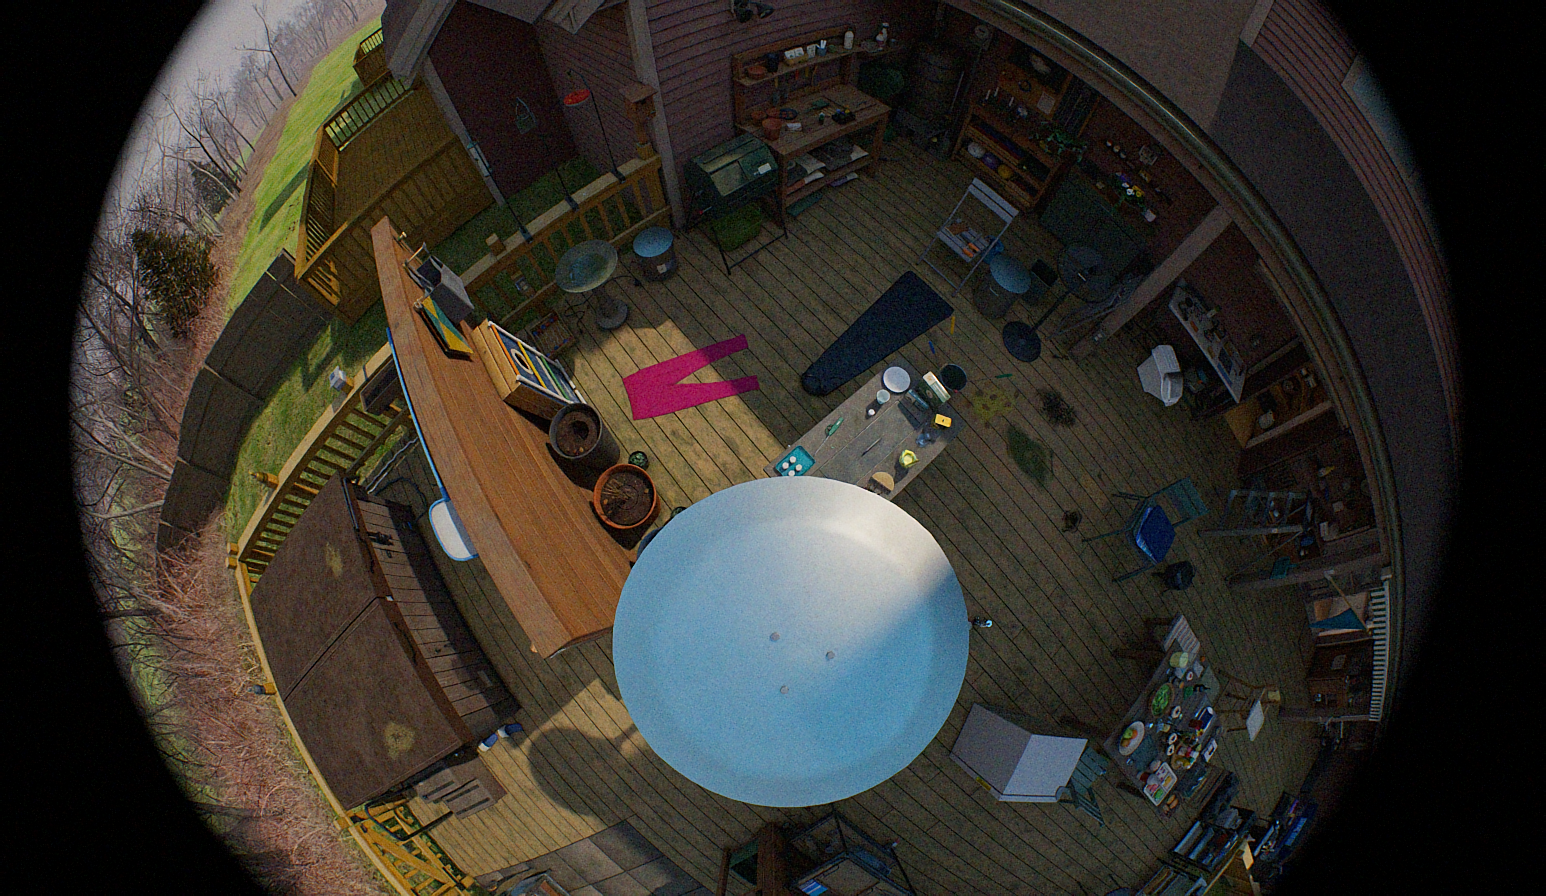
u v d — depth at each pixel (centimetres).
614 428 326.4
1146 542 234.9
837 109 310.4
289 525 243.0
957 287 369.2
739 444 322.8
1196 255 187.3
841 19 278.5
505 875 187.8
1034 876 186.6
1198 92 122.0
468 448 146.7
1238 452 315.6
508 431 211.5
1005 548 296.2
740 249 379.6
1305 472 228.8
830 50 289.9
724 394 334.5
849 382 338.6
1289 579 183.4
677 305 360.6
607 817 225.6
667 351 346.9
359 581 191.1
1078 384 339.8
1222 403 280.3
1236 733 200.6
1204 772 141.0
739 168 294.3
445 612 255.2
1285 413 292.8
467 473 132.3
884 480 248.6
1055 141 224.7
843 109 327.9
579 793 231.8
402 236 187.5
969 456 319.5
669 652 87.4
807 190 373.9
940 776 238.7
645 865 209.9
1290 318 136.8
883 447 258.1
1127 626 268.2
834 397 334.6
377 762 149.3
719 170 288.6
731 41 247.9
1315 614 226.9
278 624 170.7
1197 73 118.5
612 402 333.1
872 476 249.3
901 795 234.8
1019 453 319.8
